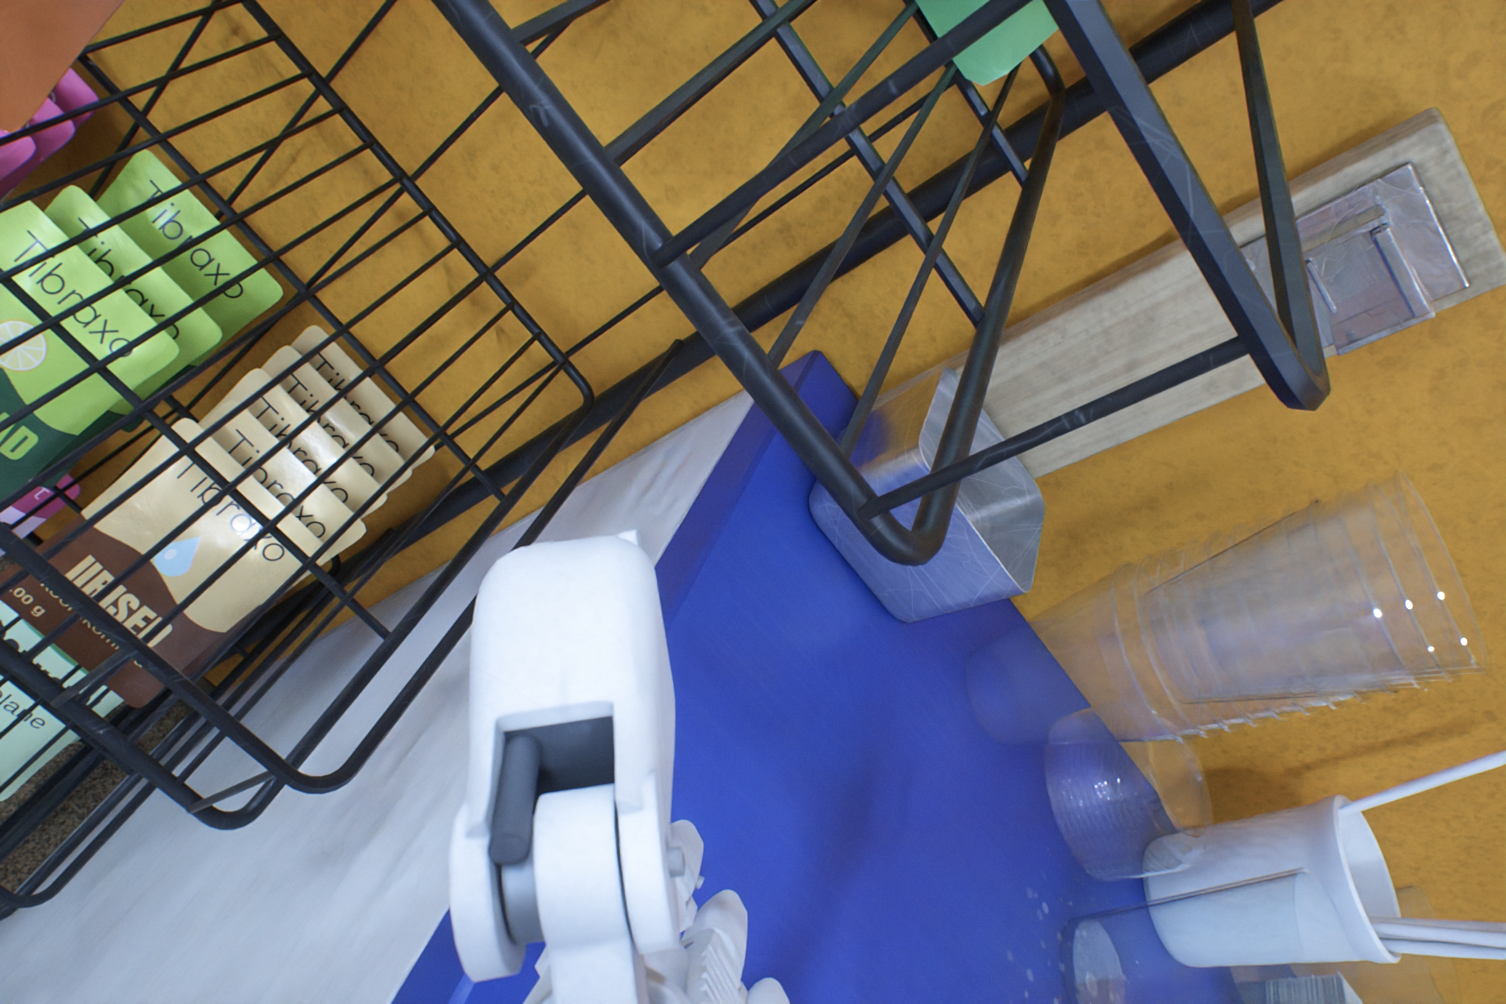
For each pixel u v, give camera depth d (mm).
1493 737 606
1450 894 694
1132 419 517
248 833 574
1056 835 586
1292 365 145
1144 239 495
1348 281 441
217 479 423
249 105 612
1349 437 523
